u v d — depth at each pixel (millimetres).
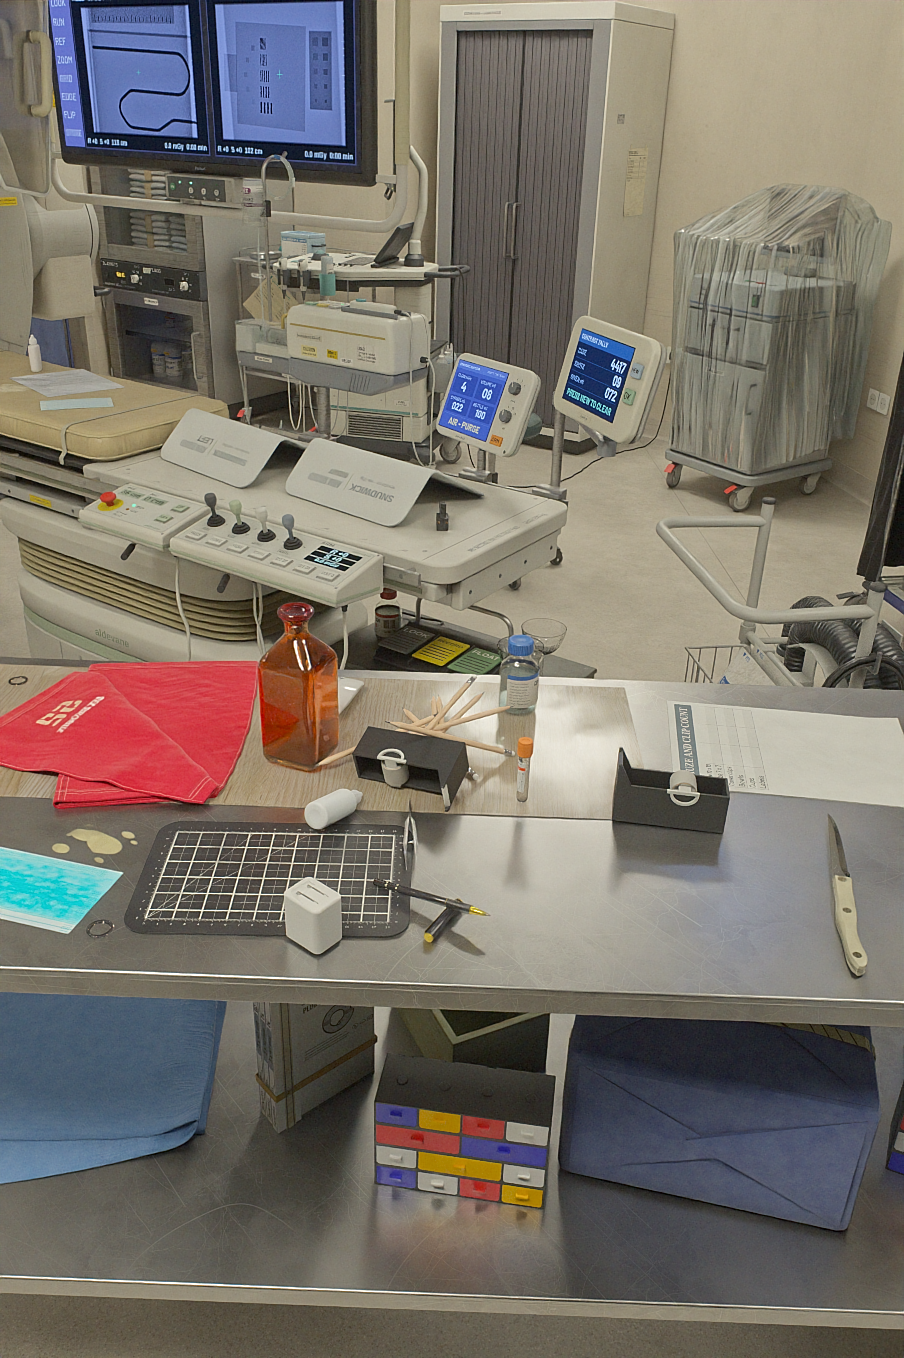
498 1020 1519
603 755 1329
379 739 1254
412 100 5488
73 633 2828
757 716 1427
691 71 5231
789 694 1488
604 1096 1239
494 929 1041
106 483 2506
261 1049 1322
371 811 1210
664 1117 1232
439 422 2668
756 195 5269
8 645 3495
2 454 2687
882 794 1270
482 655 2429
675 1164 1263
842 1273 1213
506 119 5190
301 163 3210
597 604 3934
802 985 986
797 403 4814
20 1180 1284
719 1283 1198
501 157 5275
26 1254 1204
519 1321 1588
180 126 3403
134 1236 1227
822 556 4442
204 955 997
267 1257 1209
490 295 5580
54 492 2771
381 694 1451
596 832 1187
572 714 1418
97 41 3460
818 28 4867
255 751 1313
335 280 4763
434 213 5885
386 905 1064
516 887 1099
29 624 2980
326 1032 1344
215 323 5695
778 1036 1255
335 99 3069
